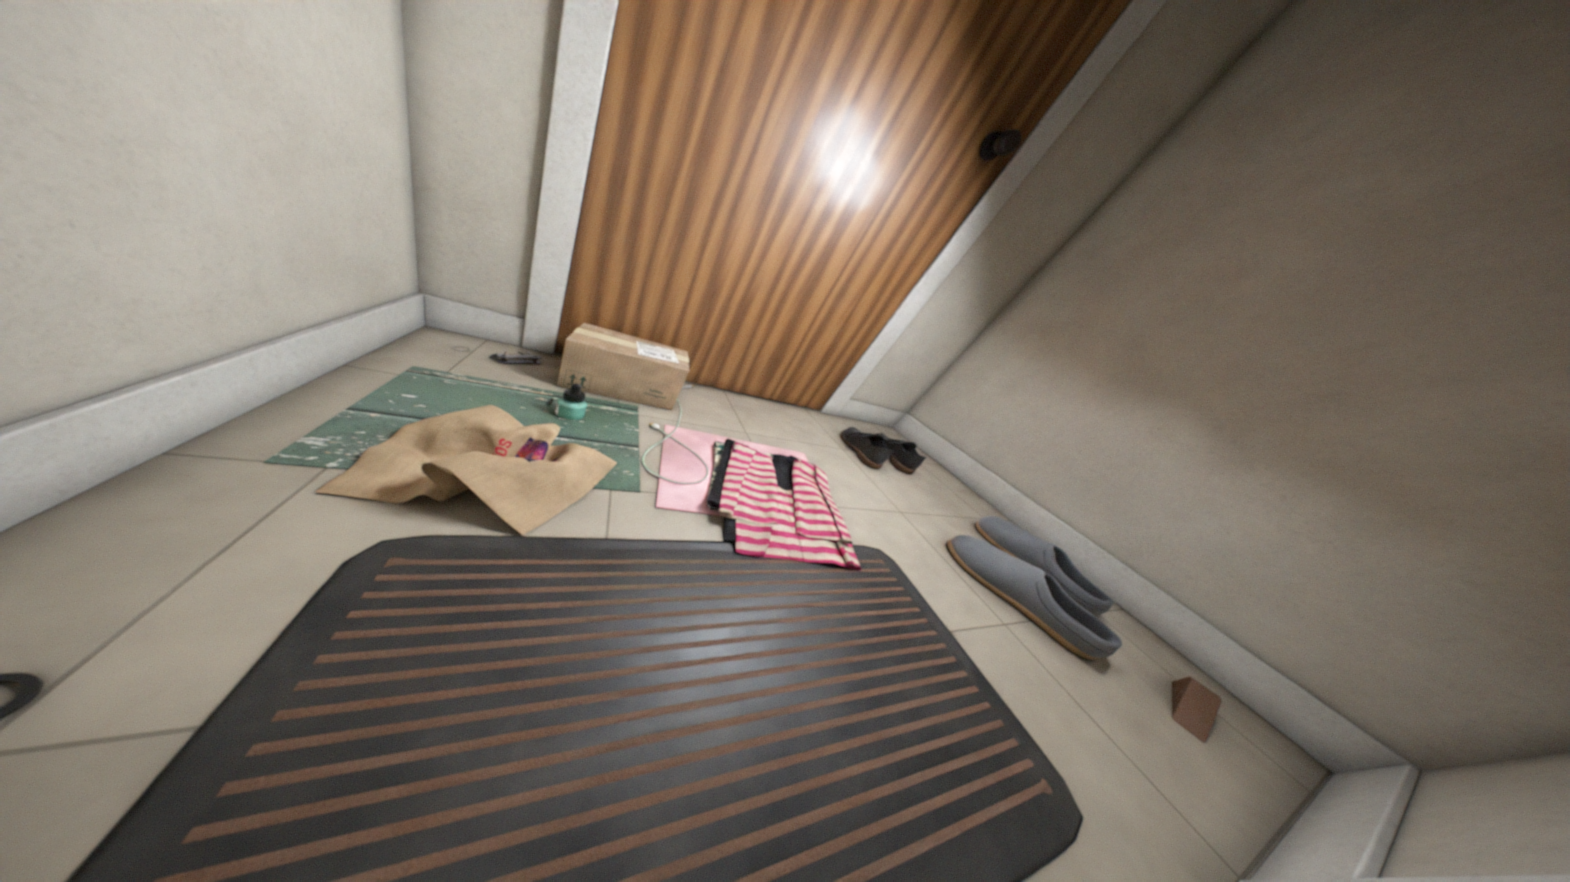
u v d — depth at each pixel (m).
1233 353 0.735
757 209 0.818
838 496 0.788
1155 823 0.383
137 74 0.292
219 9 0.332
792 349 1.101
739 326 1.009
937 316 1.148
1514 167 0.538
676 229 0.810
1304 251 0.687
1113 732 0.472
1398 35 0.652
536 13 0.570
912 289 1.047
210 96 0.342
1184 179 0.864
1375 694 0.537
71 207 0.276
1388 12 0.667
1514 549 0.482
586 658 0.334
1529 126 0.536
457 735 0.261
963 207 0.917
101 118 0.279
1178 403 0.786
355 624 0.298
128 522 0.309
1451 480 0.526
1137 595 0.765
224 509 0.344
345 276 0.570
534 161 0.688
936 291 1.083
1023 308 1.130
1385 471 0.570
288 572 0.316
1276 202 0.731
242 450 0.404
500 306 0.850
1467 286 0.548
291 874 0.193
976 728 0.406
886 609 0.525
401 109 0.595
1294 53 0.757
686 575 0.456
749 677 0.370
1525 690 0.459
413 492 0.426
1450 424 0.535
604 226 0.776
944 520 0.864
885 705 0.393
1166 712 0.539
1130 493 0.819
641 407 0.844
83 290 0.294
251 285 0.428
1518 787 0.398
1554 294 0.496
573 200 0.728
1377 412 0.587
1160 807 0.401
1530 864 0.295
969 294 1.117
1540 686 0.452
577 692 0.308
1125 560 0.801
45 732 0.207
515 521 0.426
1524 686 0.459
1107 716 0.493
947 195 0.888
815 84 0.692
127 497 0.325
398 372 0.636
